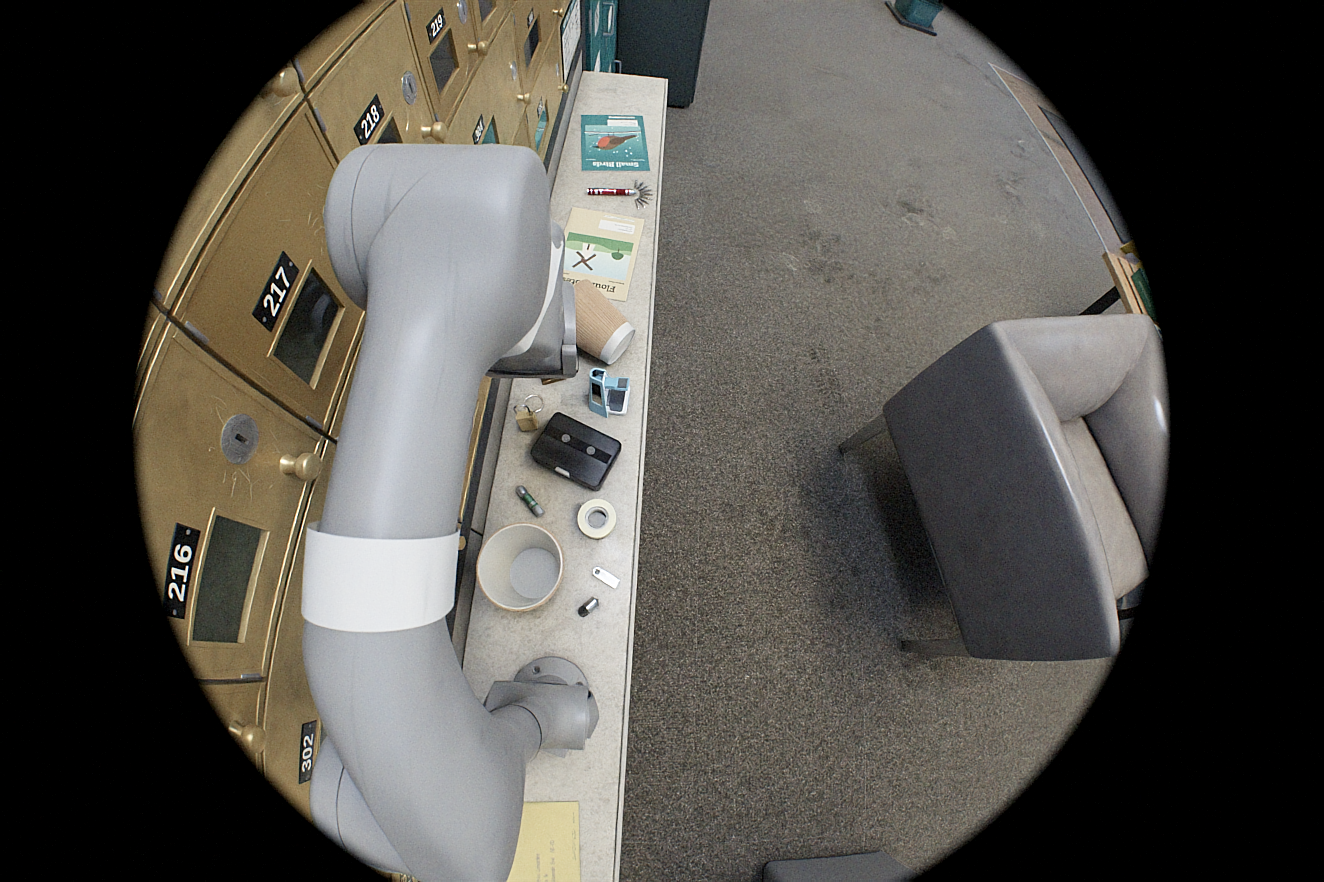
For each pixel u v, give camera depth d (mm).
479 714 143
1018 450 815
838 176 2059
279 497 232
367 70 254
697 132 2086
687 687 1200
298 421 243
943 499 1036
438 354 136
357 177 134
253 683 204
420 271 136
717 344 1627
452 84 385
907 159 2185
